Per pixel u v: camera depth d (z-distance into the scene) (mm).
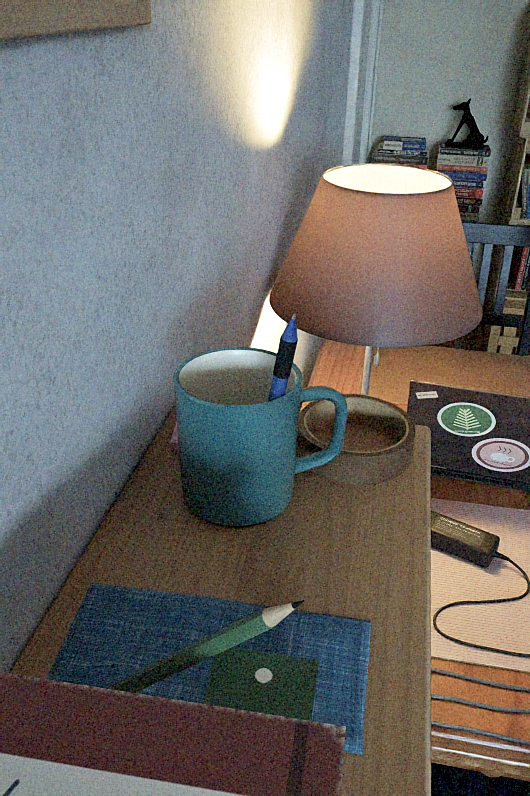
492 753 745
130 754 232
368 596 415
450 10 2423
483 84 2514
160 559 438
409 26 2471
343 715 344
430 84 2548
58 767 227
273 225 981
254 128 793
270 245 976
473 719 771
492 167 2644
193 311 637
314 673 266
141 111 461
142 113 463
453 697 789
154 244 515
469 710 780
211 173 642
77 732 238
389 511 483
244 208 791
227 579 424
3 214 316
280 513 479
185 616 392
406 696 356
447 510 1076
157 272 529
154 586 418
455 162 2498
